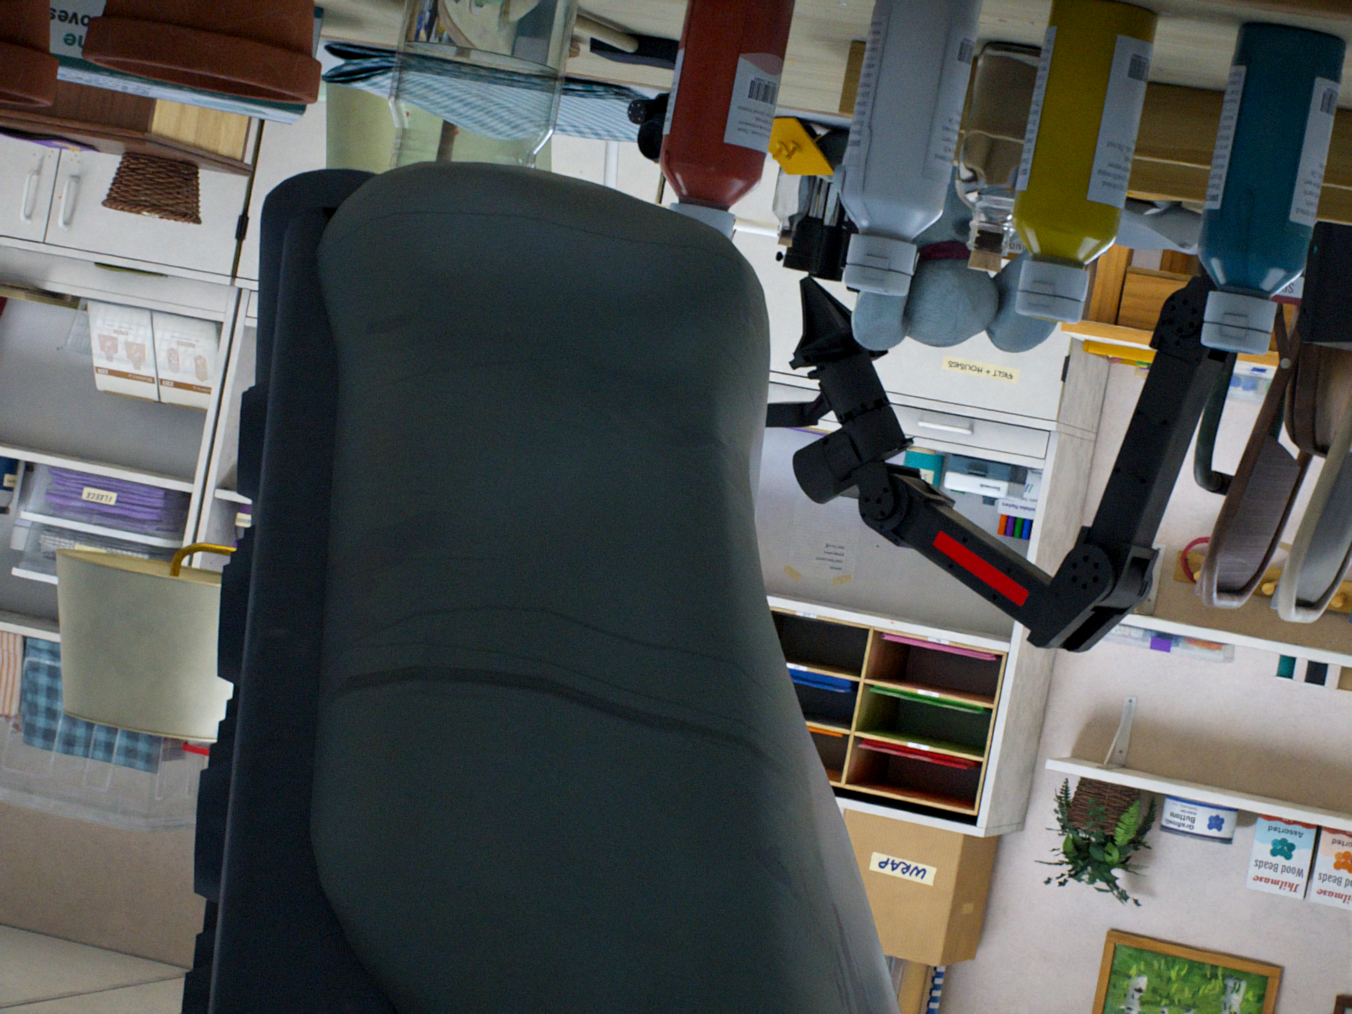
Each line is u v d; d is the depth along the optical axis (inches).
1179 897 294.98
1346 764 291.54
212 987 2.86
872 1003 3.13
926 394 287.16
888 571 302.35
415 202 3.89
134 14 65.25
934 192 61.91
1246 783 293.77
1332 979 291.23
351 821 2.99
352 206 3.93
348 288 3.79
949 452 291.70
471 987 2.81
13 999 289.61
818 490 156.18
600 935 2.90
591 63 86.30
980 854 293.25
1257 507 210.90
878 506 153.65
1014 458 286.66
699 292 3.83
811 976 2.97
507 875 2.93
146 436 322.25
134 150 286.82
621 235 3.91
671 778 3.12
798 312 290.42
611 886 2.96
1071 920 297.45
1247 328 60.05
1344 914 291.14
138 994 301.89
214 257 305.24
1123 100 60.45
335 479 3.50
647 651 3.29
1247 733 293.90
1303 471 215.69
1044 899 298.16
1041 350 284.63
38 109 281.70
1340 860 286.33
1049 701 298.65
